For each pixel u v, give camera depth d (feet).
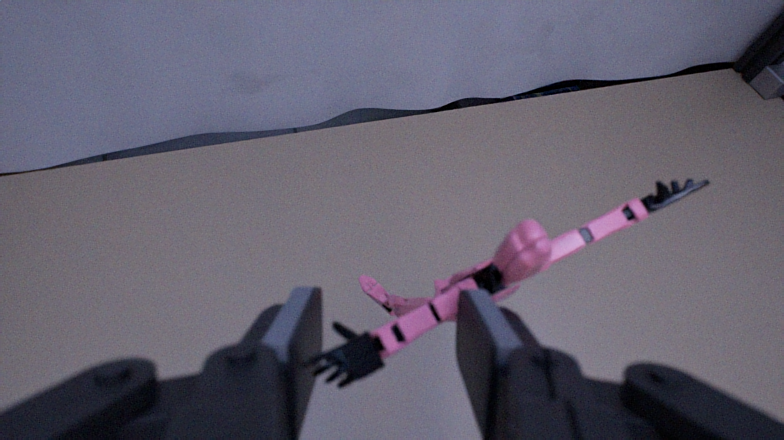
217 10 0.982
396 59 1.270
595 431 0.168
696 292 1.215
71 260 1.037
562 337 1.094
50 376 0.905
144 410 0.227
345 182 1.257
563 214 1.298
